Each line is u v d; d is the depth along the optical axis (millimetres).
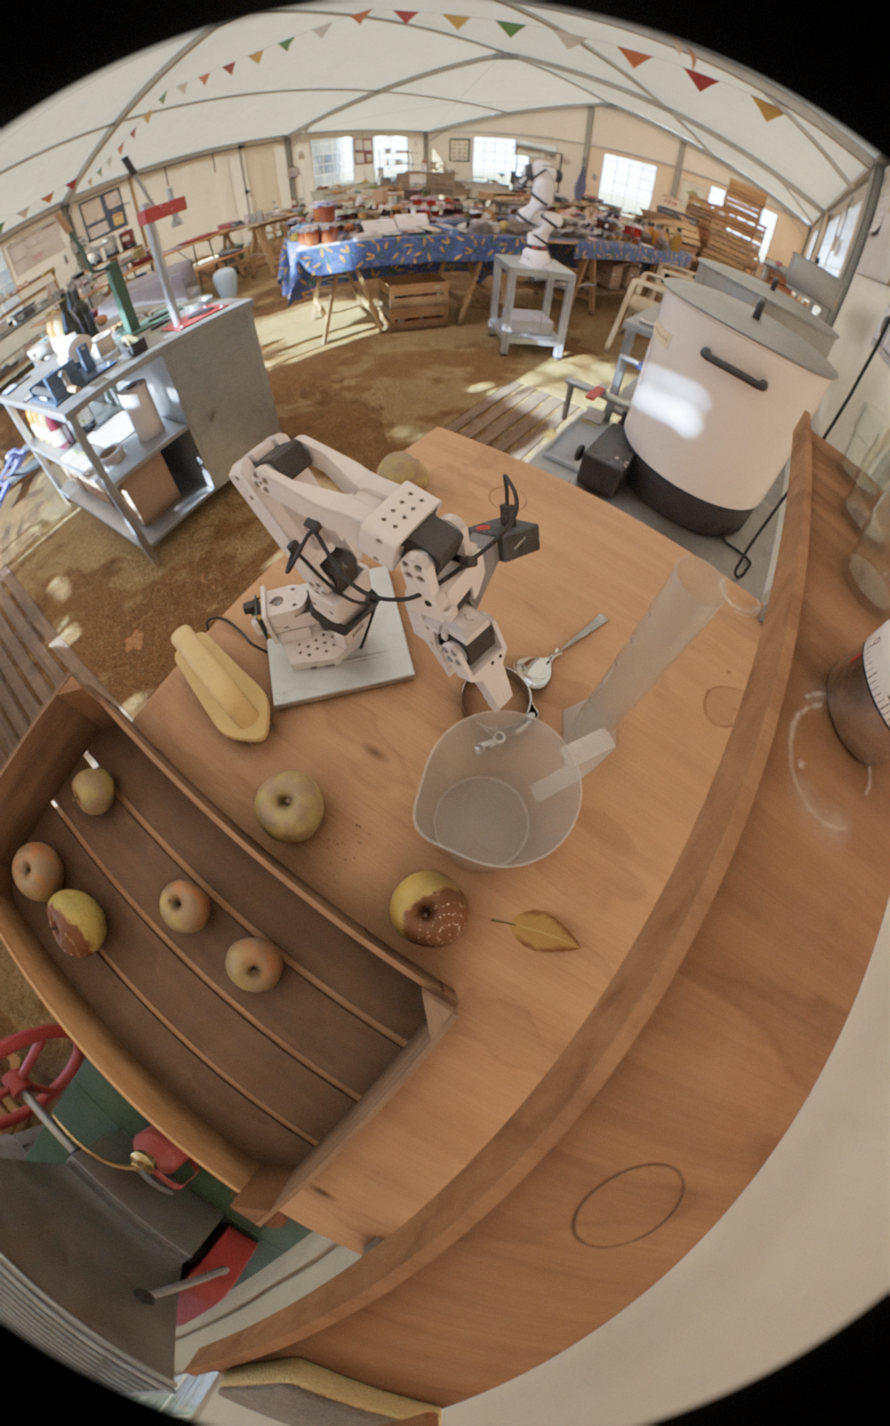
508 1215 112
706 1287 98
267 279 3282
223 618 555
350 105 2078
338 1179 326
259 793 424
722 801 171
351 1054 381
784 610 200
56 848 445
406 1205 314
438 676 528
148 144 1376
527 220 1469
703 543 784
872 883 155
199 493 1663
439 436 690
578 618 557
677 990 147
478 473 654
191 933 420
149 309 1264
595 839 462
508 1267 99
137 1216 298
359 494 305
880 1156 85
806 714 189
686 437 628
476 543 357
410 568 300
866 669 158
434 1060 383
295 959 415
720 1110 124
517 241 1824
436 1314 85
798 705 190
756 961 148
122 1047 360
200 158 2382
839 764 179
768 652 200
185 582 1635
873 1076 146
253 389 1482
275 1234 406
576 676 528
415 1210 311
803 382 415
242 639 548
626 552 600
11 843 420
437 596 317
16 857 381
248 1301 476
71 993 371
